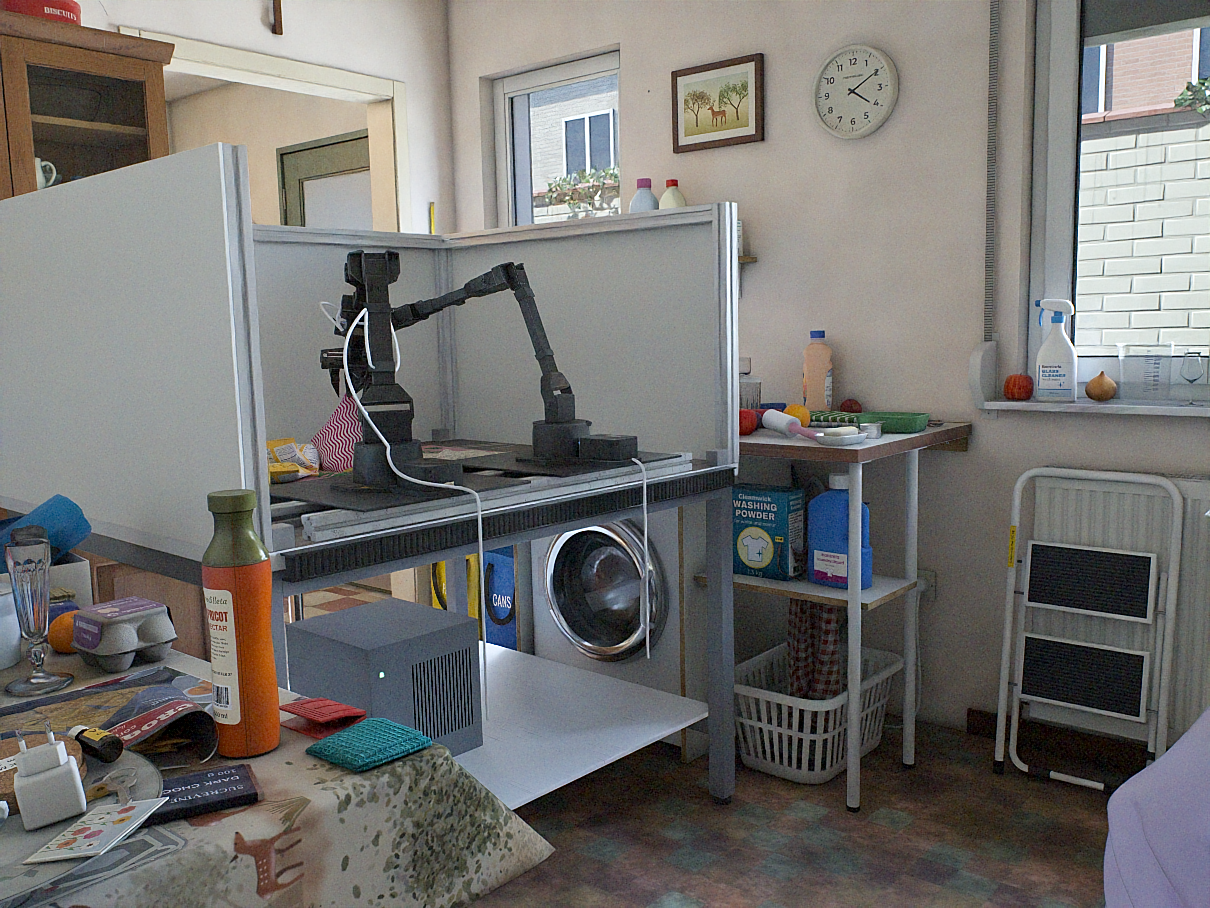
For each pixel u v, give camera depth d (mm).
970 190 2889
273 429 2821
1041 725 2916
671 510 2895
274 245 2788
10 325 2159
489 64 3997
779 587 2706
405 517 1842
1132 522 2612
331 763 1032
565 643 3213
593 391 2853
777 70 3225
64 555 1711
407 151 3989
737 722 2834
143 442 1804
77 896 798
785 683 3099
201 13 3347
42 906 784
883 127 3029
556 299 2908
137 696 1141
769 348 3351
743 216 3359
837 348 3199
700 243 2562
